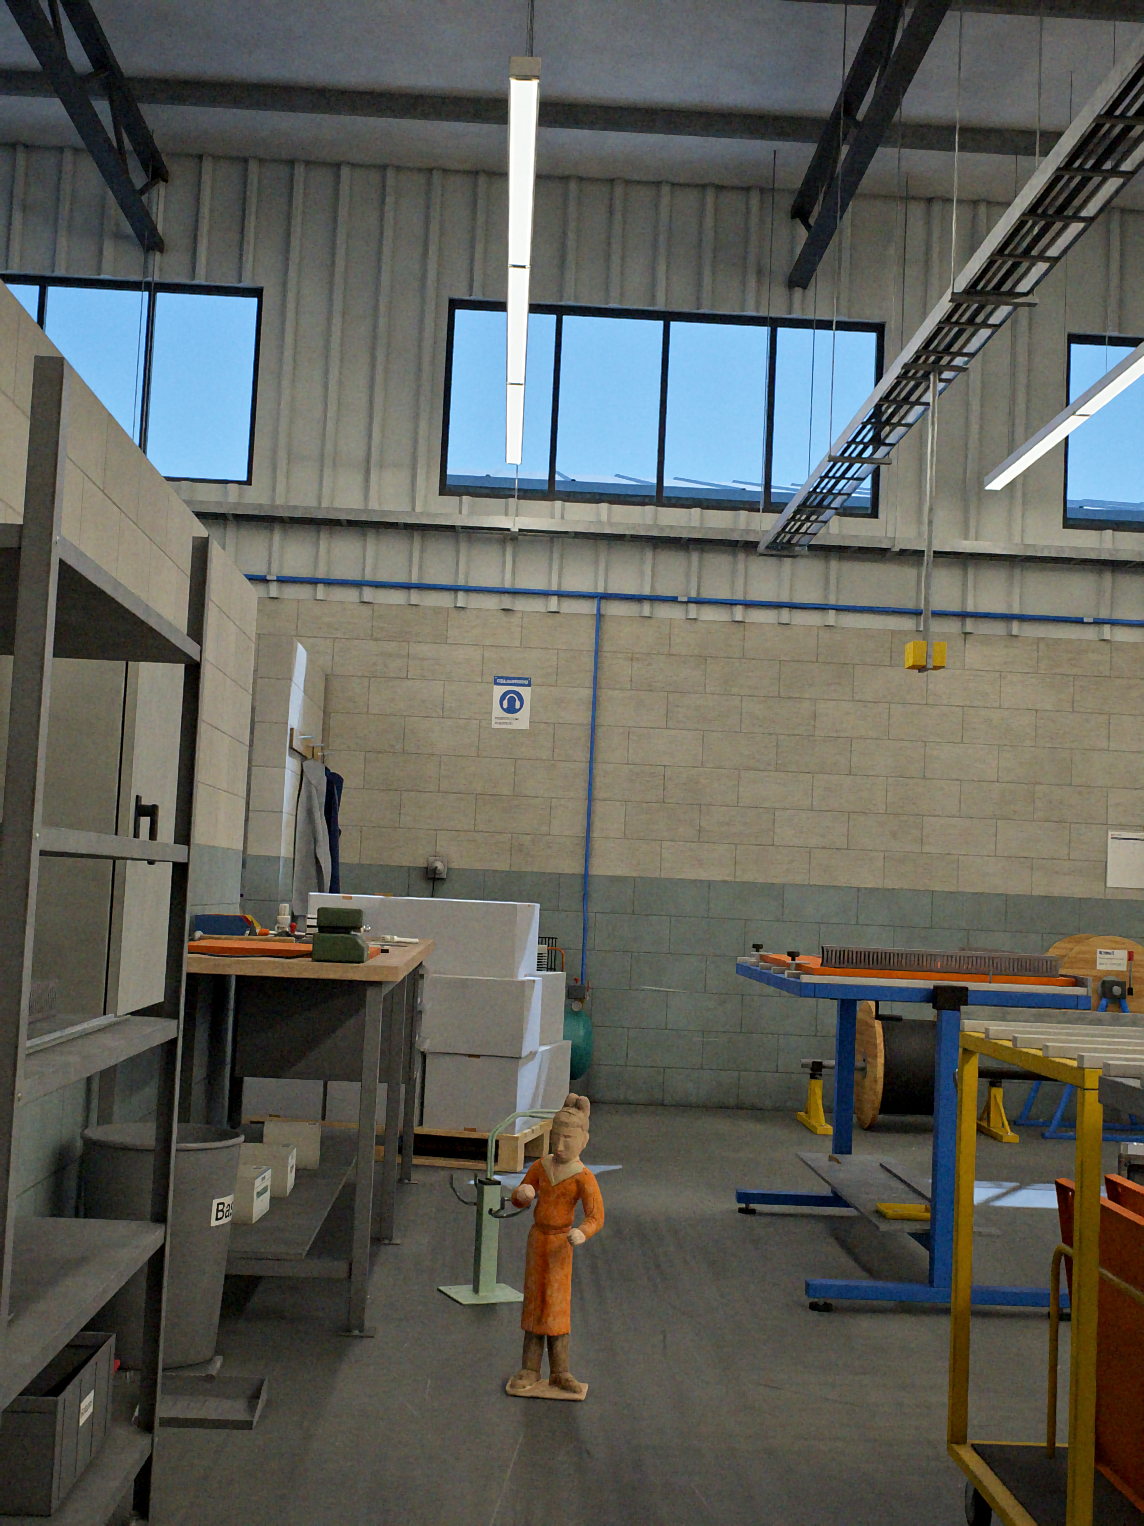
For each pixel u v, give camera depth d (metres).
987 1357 4.504
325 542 9.733
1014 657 9.847
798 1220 6.327
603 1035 9.627
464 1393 3.967
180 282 9.860
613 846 9.700
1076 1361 2.602
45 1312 2.462
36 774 2.103
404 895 9.644
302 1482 3.331
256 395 9.858
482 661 9.747
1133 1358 2.941
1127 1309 2.946
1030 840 9.779
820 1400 4.043
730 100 8.898
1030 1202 6.958
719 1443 3.688
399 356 9.849
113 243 9.832
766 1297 5.071
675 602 9.805
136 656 3.130
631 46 8.381
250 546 9.748
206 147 9.770
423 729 9.710
